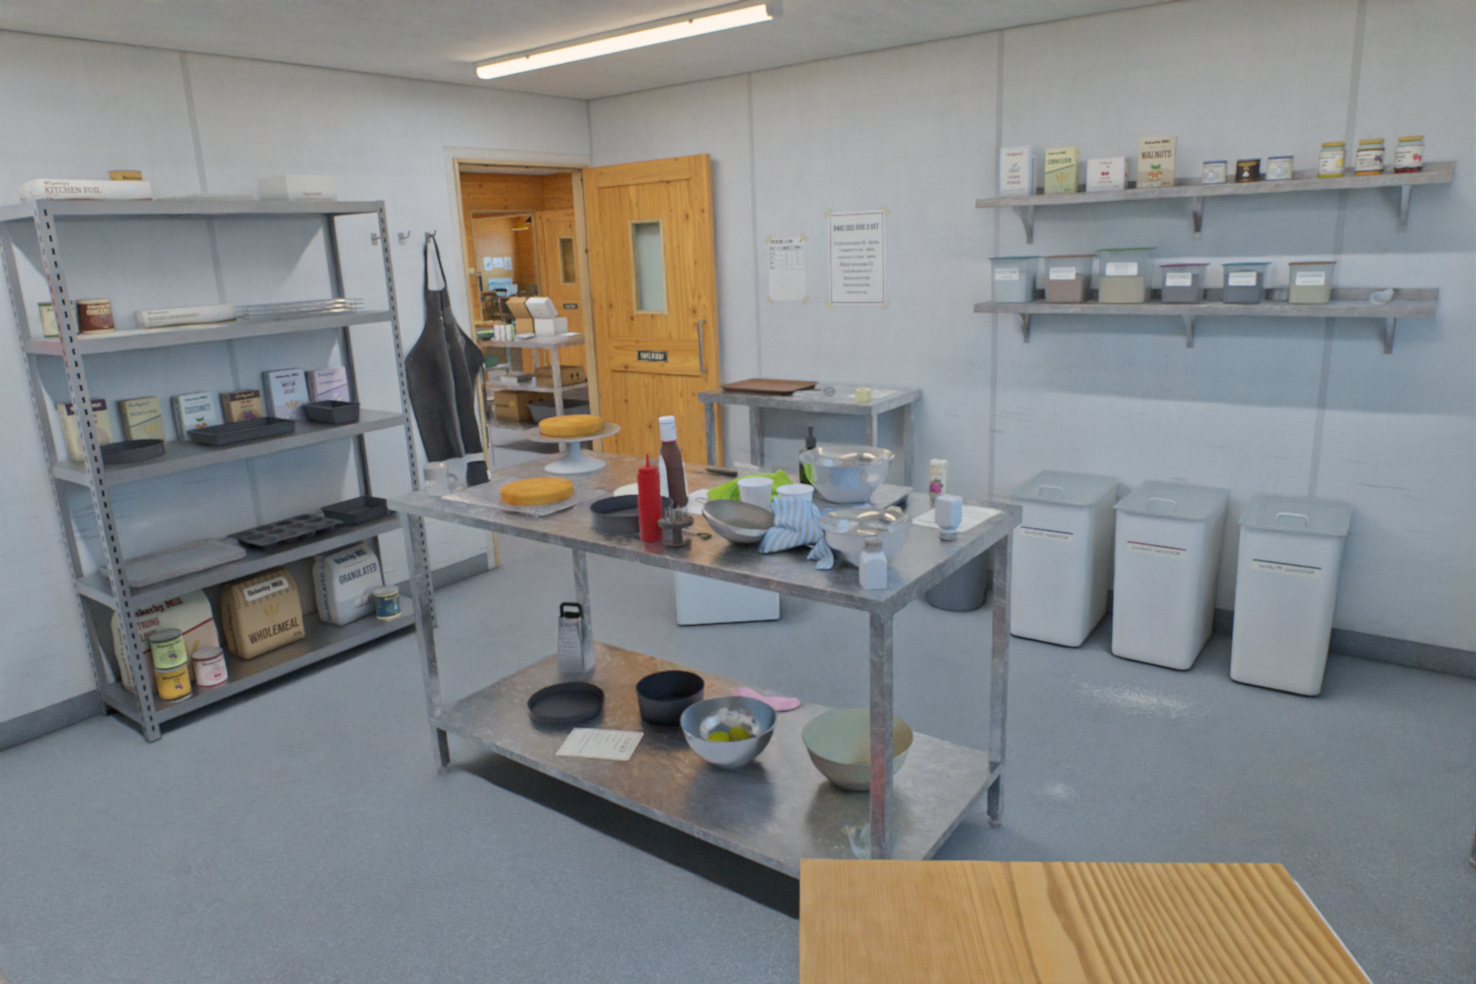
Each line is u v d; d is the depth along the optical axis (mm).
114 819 2796
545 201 9965
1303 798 2645
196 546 3615
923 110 3992
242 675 3515
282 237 3820
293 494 3983
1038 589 3678
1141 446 3772
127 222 3360
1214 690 3286
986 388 4102
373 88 4064
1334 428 3362
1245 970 1026
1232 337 3492
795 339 4623
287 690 3604
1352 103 3120
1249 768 2805
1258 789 2699
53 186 2883
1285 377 3418
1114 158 3446
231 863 2569
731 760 2496
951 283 4090
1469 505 3175
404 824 2718
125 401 3352
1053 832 2552
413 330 4363
